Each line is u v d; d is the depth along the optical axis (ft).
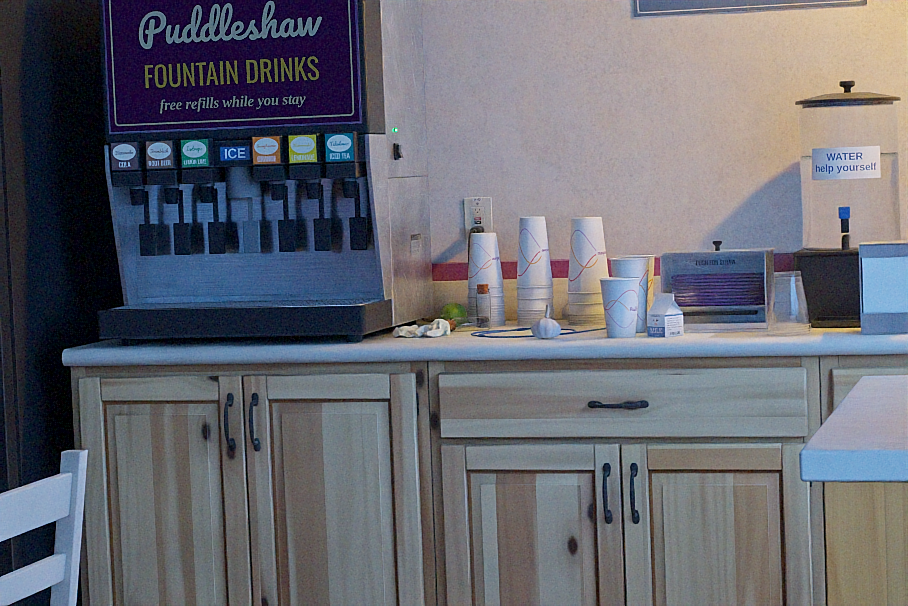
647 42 17.560
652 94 17.579
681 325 15.752
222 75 16.576
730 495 15.520
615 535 15.750
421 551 16.161
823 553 15.445
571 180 17.797
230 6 16.521
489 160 17.961
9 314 16.558
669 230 17.620
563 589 15.881
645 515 15.684
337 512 16.285
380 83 16.619
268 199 17.006
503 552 15.978
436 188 18.093
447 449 16.028
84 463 11.491
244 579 16.509
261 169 16.475
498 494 15.957
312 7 16.356
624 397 15.663
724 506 15.536
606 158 17.711
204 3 16.573
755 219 17.437
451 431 16.011
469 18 17.921
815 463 6.372
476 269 17.283
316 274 16.948
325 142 16.319
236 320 16.383
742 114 17.405
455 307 17.177
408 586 16.179
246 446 16.437
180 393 16.538
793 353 15.291
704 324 15.929
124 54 16.768
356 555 16.270
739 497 15.504
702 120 17.490
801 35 17.244
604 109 17.687
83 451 11.461
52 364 17.219
